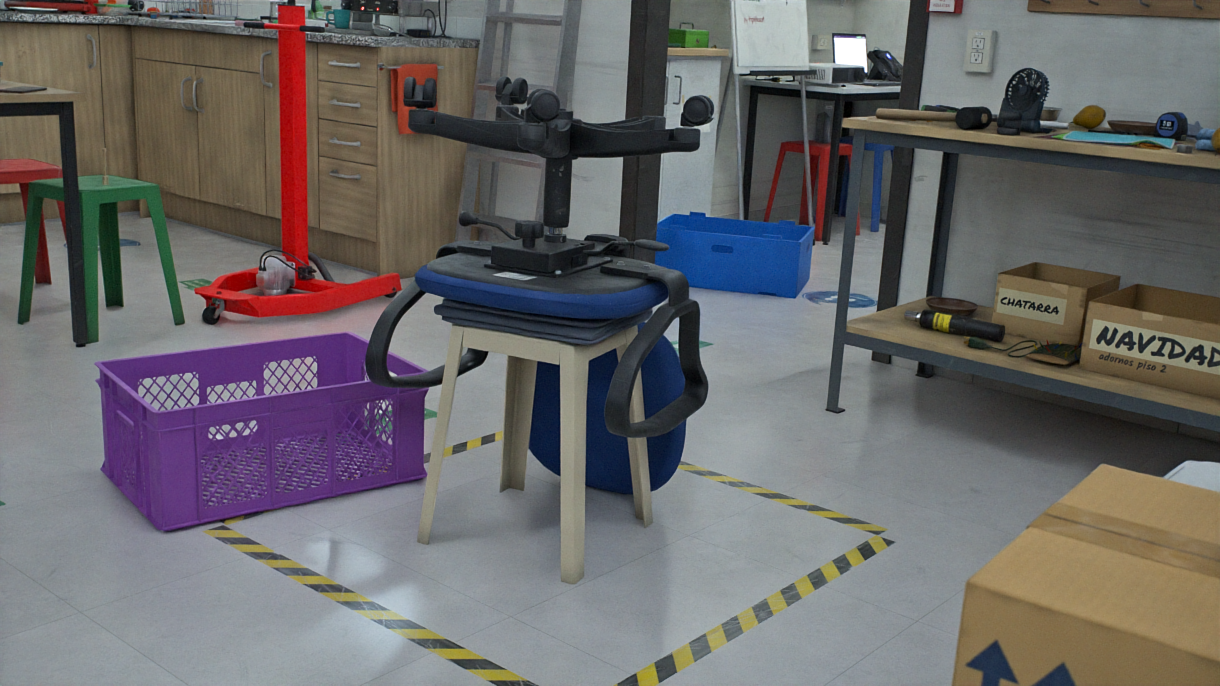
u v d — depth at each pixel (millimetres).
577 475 2338
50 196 3785
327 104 4789
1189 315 3212
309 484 2657
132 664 2000
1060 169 3539
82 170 5619
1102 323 3024
